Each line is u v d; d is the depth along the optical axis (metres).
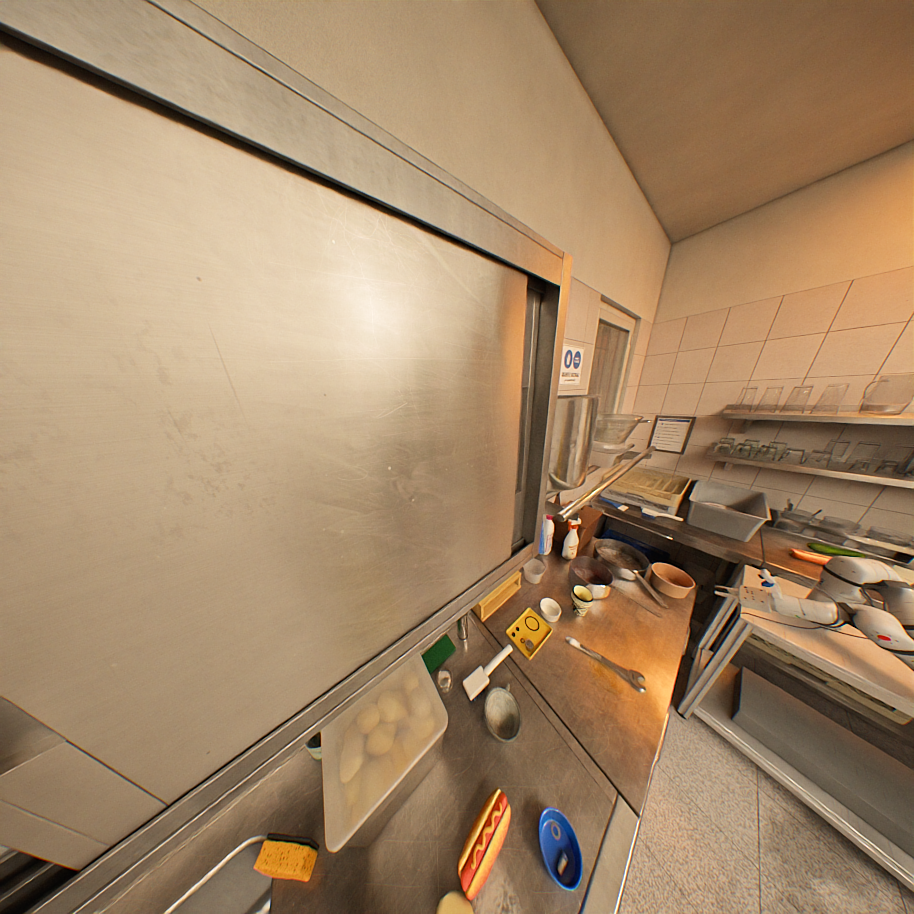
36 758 0.138
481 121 0.520
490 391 0.307
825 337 1.128
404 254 0.196
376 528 0.251
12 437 0.107
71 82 0.094
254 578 0.189
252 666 0.206
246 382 0.155
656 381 1.737
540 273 0.297
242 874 0.465
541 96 0.601
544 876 0.407
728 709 1.036
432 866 0.422
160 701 0.170
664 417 1.739
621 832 0.442
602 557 1.102
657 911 0.694
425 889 0.402
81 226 0.104
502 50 0.507
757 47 0.611
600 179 0.850
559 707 0.630
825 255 1.077
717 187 1.063
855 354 1.074
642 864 0.767
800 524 1.235
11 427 0.106
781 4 0.540
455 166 0.511
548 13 0.541
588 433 0.553
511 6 0.494
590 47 0.600
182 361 0.134
